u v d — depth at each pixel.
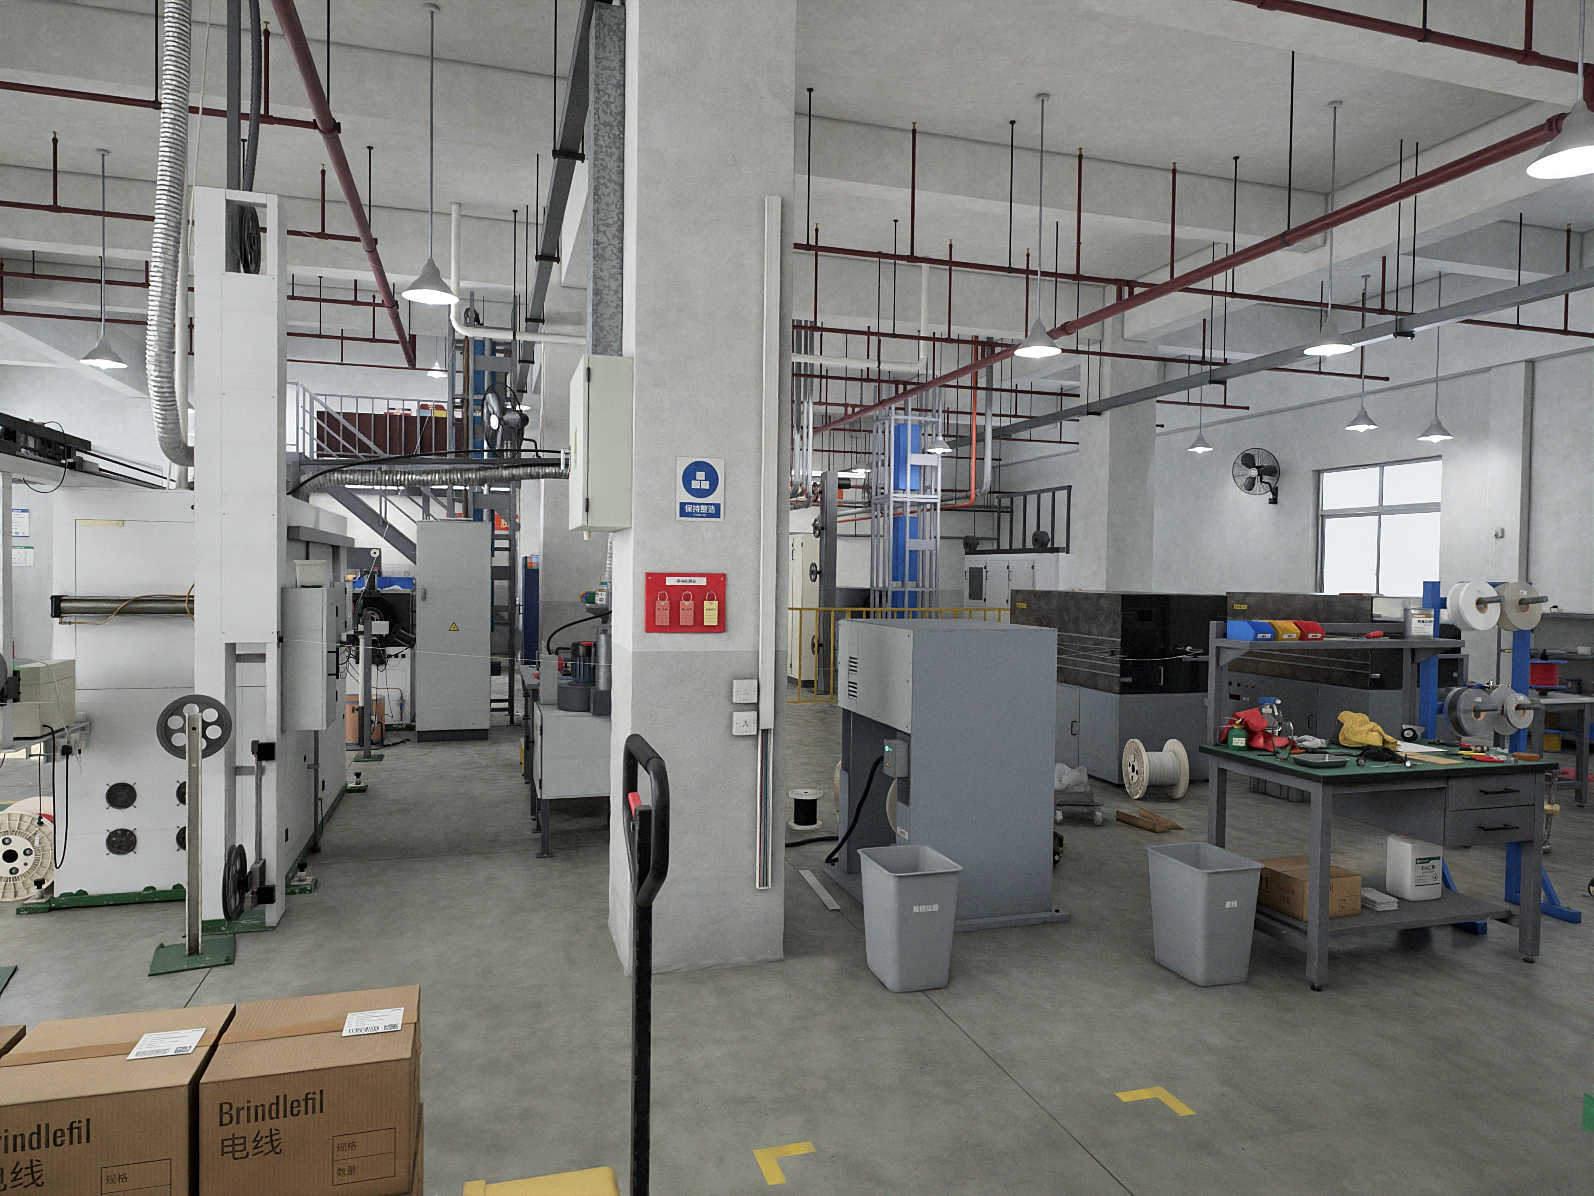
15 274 9.078
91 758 4.429
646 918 1.708
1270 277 9.113
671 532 3.776
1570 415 9.629
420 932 4.201
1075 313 11.204
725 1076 3.040
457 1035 3.281
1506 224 9.090
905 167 7.403
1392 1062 3.189
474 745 8.638
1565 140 3.716
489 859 5.267
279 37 6.193
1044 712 4.446
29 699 3.909
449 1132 2.717
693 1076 3.037
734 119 3.803
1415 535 11.373
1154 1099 2.942
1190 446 13.418
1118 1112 2.868
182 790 4.579
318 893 4.682
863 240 9.865
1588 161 3.747
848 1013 3.487
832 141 7.236
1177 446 15.091
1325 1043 3.313
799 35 6.115
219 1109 1.708
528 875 5.002
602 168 3.999
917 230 9.556
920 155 7.434
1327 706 8.122
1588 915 4.630
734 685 3.826
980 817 4.369
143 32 5.984
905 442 13.348
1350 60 5.152
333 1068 1.760
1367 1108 2.909
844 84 6.721
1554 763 3.992
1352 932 3.867
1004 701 4.388
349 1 5.817
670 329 3.754
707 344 3.796
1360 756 4.049
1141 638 7.689
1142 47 6.197
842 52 6.308
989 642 4.359
